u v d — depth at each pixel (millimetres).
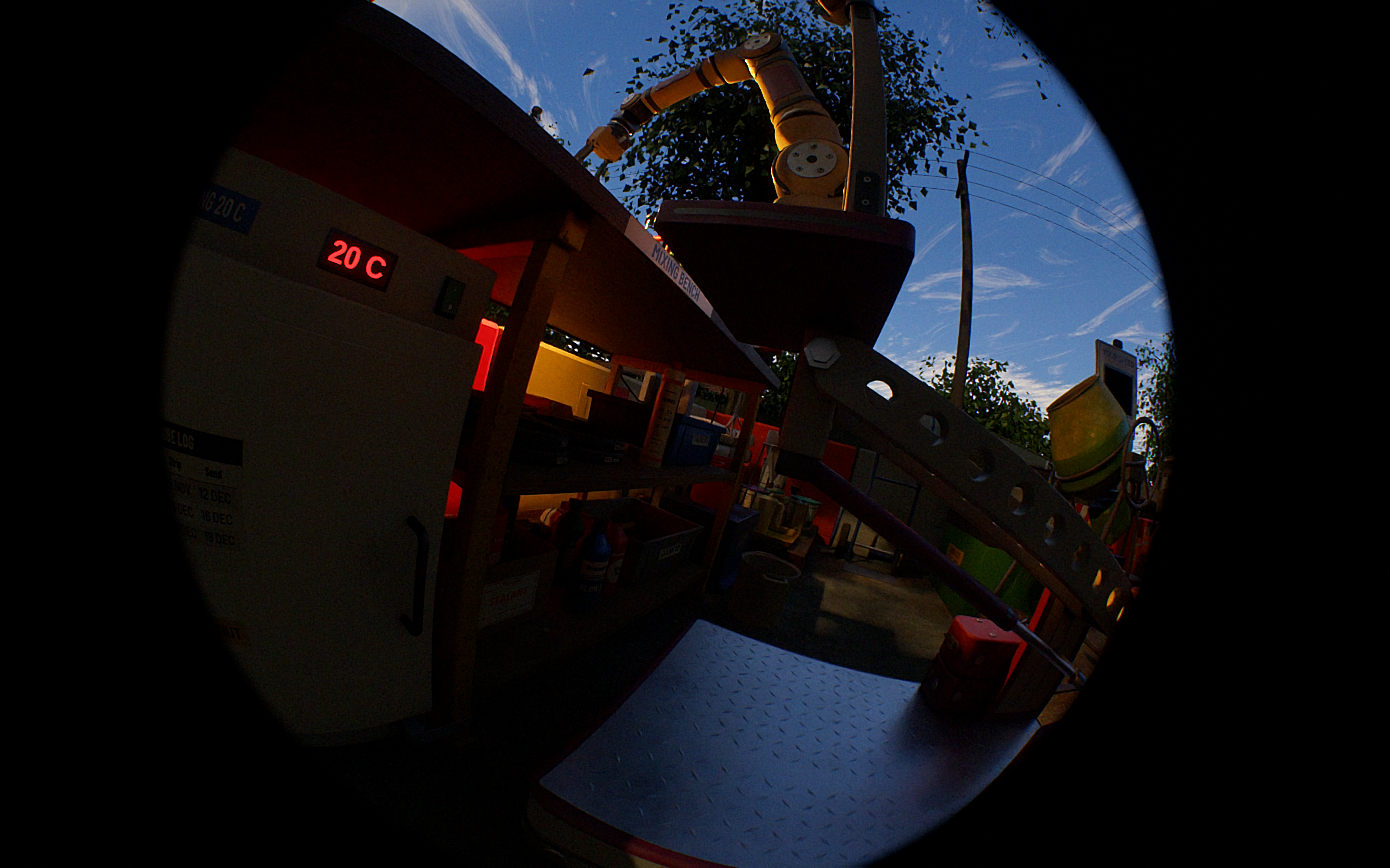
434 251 322
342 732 218
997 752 208
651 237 487
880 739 336
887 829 146
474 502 383
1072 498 1030
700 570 1202
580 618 723
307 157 280
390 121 237
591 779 244
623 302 744
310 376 218
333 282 240
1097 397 759
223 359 141
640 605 859
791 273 310
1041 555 226
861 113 247
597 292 718
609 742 308
